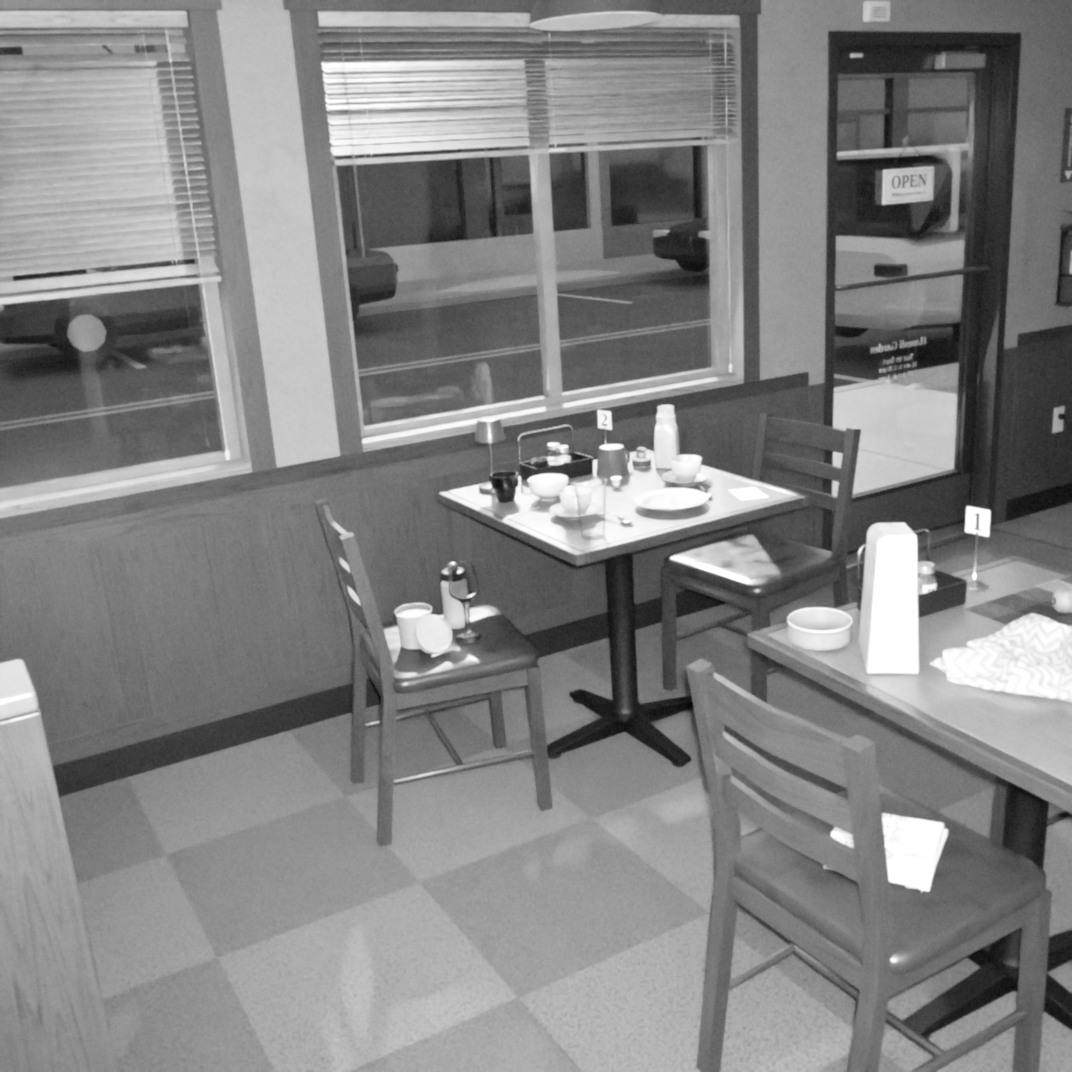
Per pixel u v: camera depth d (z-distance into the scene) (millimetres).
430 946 2586
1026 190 4780
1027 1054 2052
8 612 3147
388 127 3366
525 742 3483
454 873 2852
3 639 3156
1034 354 5044
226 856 2984
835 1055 2197
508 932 2617
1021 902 1911
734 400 4252
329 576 3604
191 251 3197
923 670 2062
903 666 2042
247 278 3257
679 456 3370
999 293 4842
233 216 3197
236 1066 2264
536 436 3858
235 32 3090
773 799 3089
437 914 2697
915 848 2006
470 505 3261
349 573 2873
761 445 3763
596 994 2403
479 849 2947
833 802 1733
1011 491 5184
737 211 4091
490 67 3493
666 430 3472
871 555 2053
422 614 3037
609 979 2445
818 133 4162
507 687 2982
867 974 1791
